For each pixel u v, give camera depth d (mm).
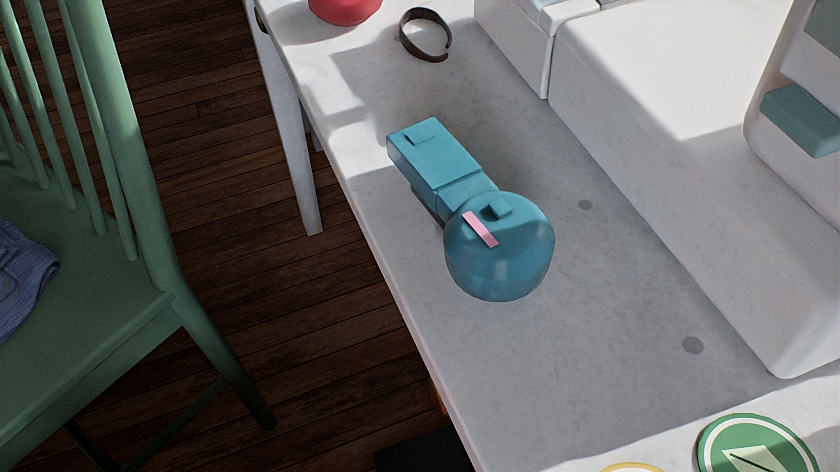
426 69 582
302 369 1256
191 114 1703
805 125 320
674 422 382
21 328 786
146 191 711
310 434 1178
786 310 359
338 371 1251
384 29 619
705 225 399
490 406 391
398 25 607
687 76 444
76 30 587
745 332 396
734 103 427
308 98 563
